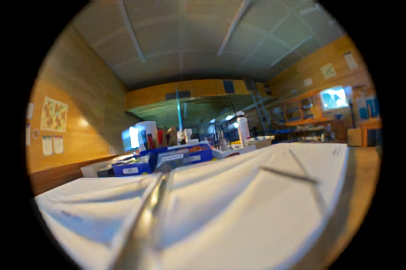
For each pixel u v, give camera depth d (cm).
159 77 341.2
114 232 5.4
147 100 321.6
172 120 694.2
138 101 315.0
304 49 147.8
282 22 85.6
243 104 553.7
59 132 46.4
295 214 5.3
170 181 21.4
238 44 216.1
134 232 6.6
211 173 23.2
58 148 42.9
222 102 471.0
